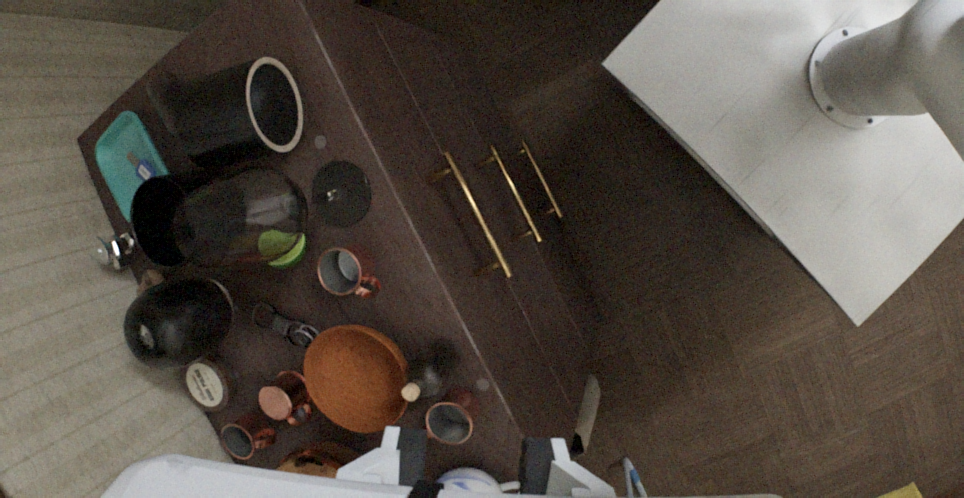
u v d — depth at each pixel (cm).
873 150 64.7
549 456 19.8
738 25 66.4
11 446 49.4
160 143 69.2
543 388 79.8
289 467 63.2
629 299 138.7
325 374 65.6
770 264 128.5
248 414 72.3
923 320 120.3
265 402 66.8
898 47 39.3
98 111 79.3
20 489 48.2
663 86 70.4
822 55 63.5
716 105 69.1
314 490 15.3
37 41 71.7
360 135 62.0
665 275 135.4
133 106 69.4
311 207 65.1
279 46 62.4
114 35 87.6
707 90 69.1
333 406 64.8
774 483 137.6
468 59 126.4
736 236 129.4
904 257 65.9
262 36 62.7
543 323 92.3
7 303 55.7
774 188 69.1
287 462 63.9
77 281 66.1
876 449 128.7
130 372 68.1
